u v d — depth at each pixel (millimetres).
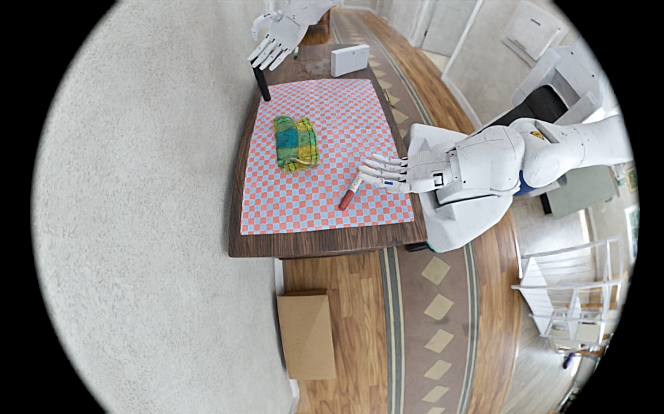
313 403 600
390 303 786
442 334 724
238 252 347
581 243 850
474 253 857
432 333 729
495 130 173
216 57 272
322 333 596
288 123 410
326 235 363
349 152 421
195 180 280
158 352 112
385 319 763
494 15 383
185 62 179
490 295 778
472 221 522
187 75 199
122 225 113
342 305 786
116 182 103
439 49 1559
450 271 830
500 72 673
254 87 557
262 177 398
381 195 390
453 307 768
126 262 112
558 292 711
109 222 92
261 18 184
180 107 207
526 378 475
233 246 351
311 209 375
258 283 547
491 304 759
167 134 190
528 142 142
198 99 255
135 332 91
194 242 267
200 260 277
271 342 533
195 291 242
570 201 624
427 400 580
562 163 104
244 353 339
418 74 1370
